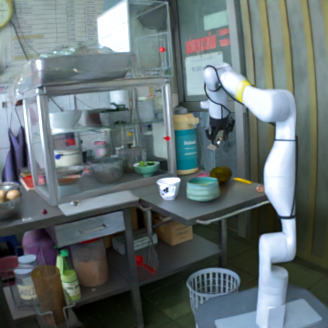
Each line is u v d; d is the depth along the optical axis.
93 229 1.265
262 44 1.995
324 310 1.045
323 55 1.649
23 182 1.766
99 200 1.349
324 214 1.842
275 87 1.989
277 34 1.878
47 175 1.302
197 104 2.716
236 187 1.413
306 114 1.837
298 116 1.889
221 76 1.085
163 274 1.520
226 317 1.107
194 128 1.685
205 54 2.530
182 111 1.670
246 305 1.163
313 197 1.877
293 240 0.928
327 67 1.647
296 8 1.710
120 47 1.419
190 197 1.247
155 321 1.566
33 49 2.312
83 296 1.356
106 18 1.487
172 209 1.209
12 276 1.769
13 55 2.237
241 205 1.220
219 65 1.136
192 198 1.239
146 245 1.803
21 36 2.242
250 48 2.067
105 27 1.510
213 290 1.801
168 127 1.587
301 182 1.956
